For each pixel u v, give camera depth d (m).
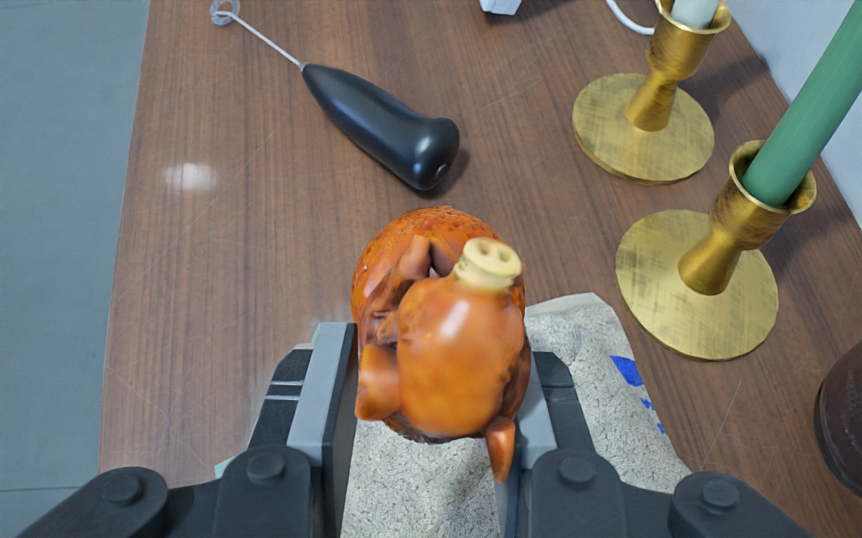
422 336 0.086
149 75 0.451
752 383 0.335
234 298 0.355
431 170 0.375
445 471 0.254
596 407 0.244
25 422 1.074
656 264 0.364
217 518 0.083
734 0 0.520
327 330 0.128
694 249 0.348
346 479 0.117
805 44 0.443
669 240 0.374
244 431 0.313
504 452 0.086
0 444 1.046
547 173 0.414
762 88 0.468
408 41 0.482
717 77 0.472
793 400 0.330
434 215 0.157
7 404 1.090
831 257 0.383
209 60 0.462
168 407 0.318
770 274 0.368
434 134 0.374
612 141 0.419
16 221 1.316
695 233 0.378
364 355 0.090
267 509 0.085
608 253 0.380
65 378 1.128
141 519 0.081
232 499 0.086
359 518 0.247
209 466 0.303
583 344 0.254
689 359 0.343
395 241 0.153
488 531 0.231
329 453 0.099
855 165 0.406
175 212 0.386
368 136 0.389
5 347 1.153
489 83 0.460
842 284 0.372
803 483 0.303
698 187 0.412
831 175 0.422
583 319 0.303
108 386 0.323
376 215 0.390
